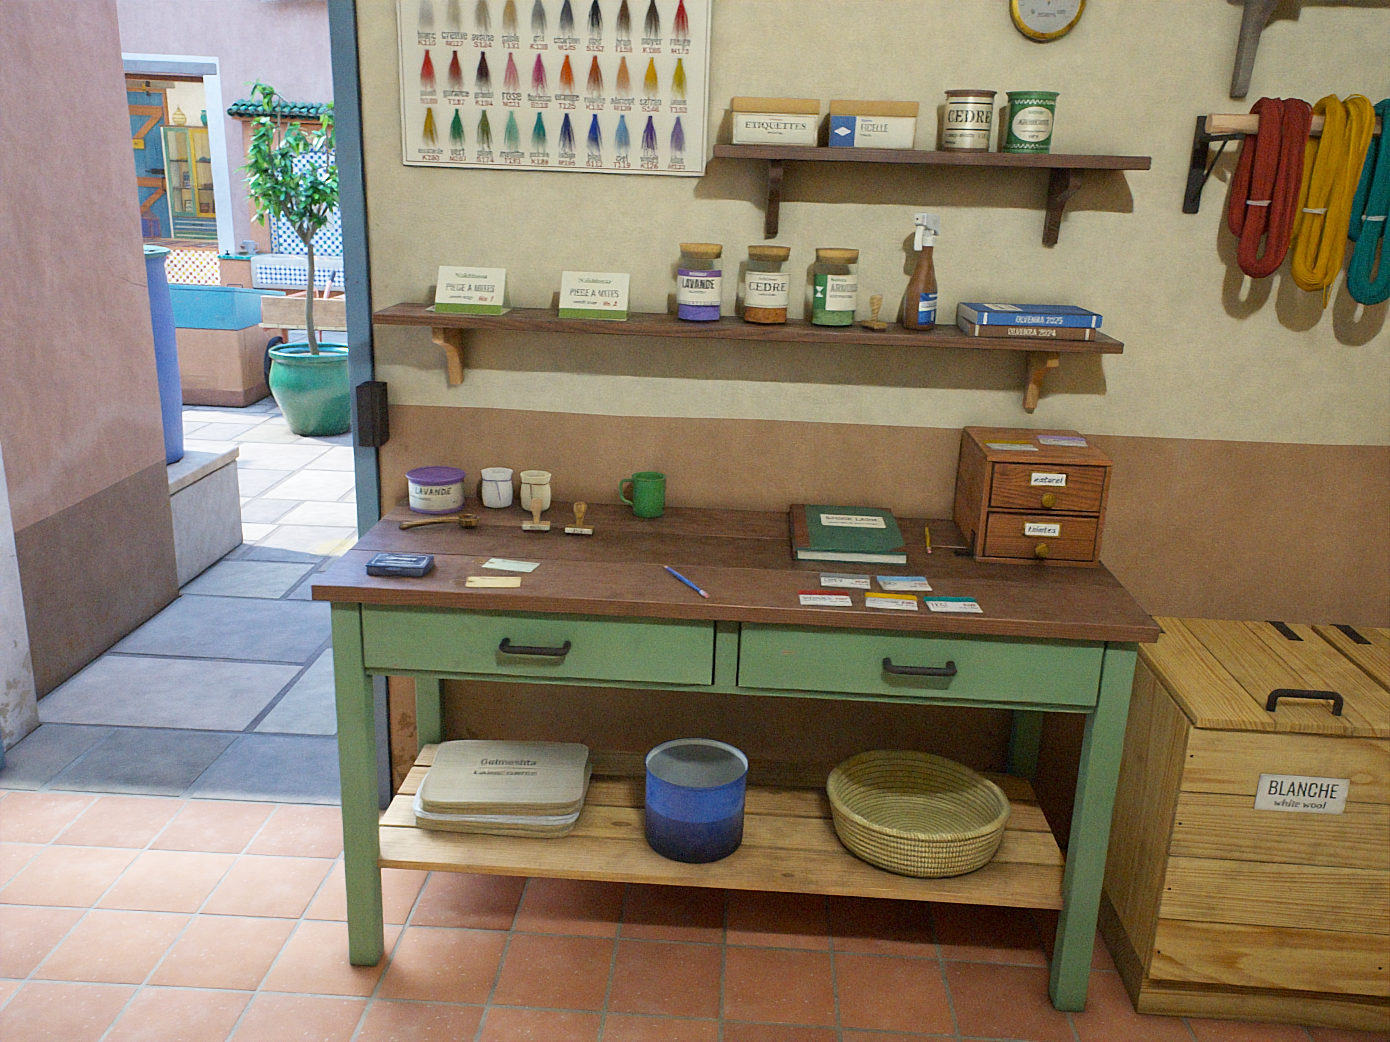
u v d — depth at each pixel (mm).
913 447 2554
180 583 4265
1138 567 2604
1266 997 2248
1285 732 2058
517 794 2404
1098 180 2376
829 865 2319
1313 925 2164
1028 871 2325
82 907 2485
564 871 2276
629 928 2465
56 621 3459
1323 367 2460
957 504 2527
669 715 2771
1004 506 2267
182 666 3638
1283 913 2161
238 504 4719
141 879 2582
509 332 2528
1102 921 2495
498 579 2117
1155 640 2013
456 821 2380
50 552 3412
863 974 2352
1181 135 2344
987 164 2187
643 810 2491
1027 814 2531
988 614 2036
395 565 2121
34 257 3278
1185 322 2448
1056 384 2498
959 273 2442
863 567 2255
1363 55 2288
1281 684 2193
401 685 2785
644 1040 2157
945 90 2342
